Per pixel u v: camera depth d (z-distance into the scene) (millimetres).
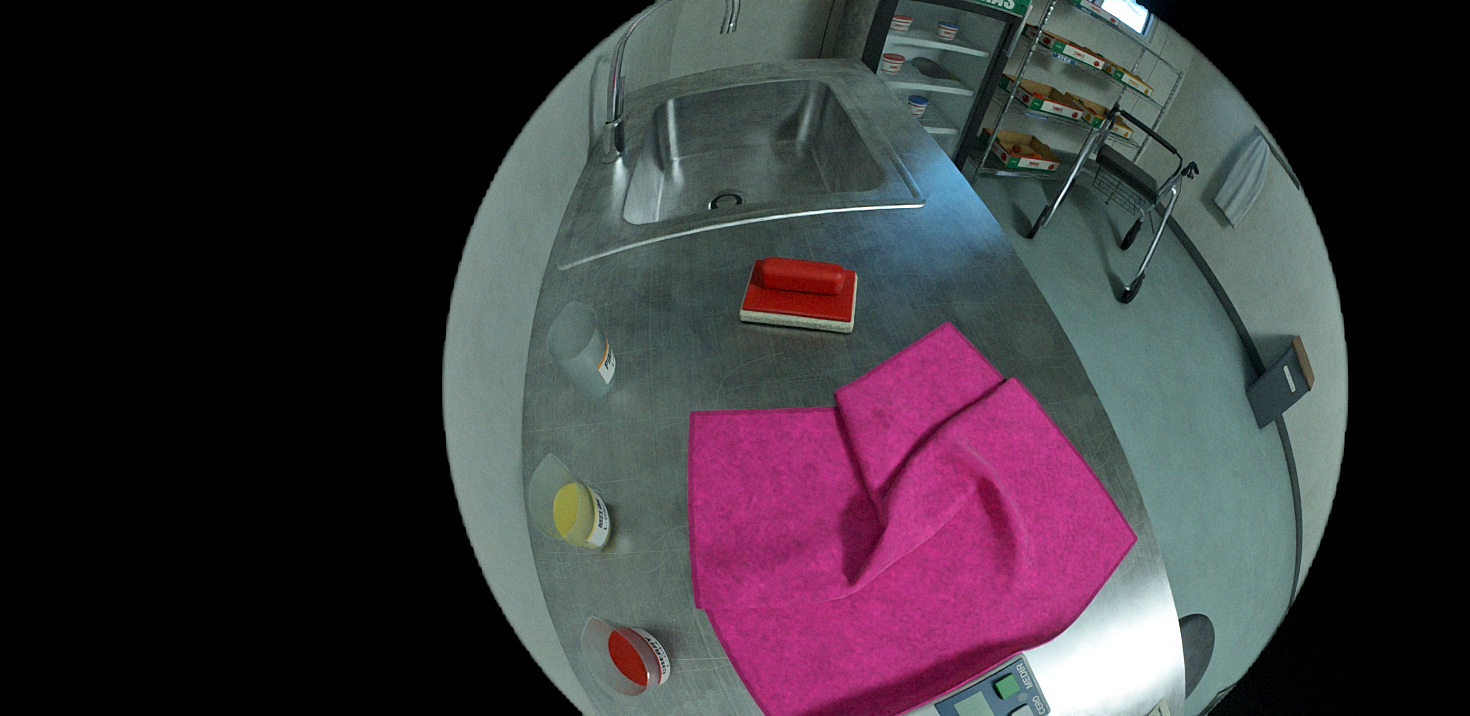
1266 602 1313
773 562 298
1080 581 345
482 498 162
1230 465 1698
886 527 307
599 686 192
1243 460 1748
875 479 344
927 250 502
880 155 586
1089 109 1903
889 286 461
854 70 787
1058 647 312
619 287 387
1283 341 1887
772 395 373
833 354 406
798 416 366
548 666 133
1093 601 339
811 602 290
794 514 326
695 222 447
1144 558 371
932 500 346
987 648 301
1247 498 1629
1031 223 2135
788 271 379
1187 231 2593
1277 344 1957
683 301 397
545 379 316
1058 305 1859
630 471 308
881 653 285
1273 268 1828
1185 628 672
